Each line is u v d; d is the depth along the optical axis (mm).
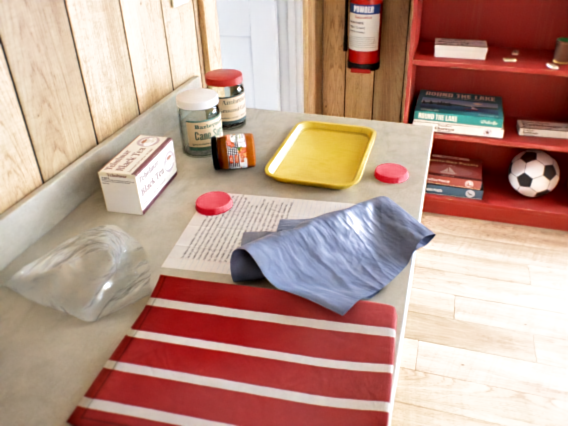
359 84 2571
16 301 690
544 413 1547
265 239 707
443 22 2308
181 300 674
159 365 591
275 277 689
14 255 763
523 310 1917
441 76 2426
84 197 901
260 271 713
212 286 687
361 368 581
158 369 586
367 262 744
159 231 826
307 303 658
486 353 1745
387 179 954
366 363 586
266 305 661
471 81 2401
